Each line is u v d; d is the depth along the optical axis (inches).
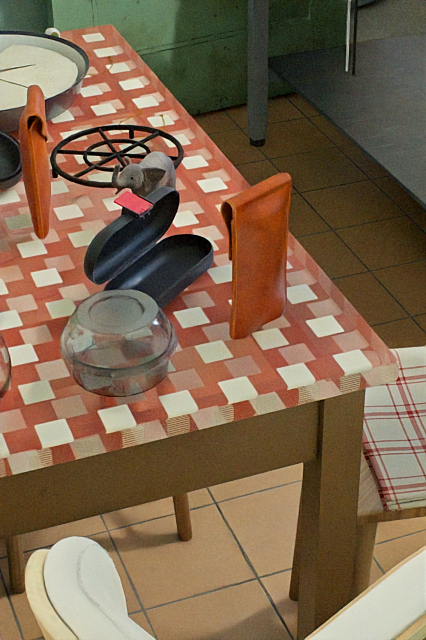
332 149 136.49
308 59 133.28
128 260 57.73
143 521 89.32
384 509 63.66
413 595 45.46
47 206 61.17
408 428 68.51
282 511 89.98
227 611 82.17
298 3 142.44
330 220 123.86
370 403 70.22
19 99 71.44
